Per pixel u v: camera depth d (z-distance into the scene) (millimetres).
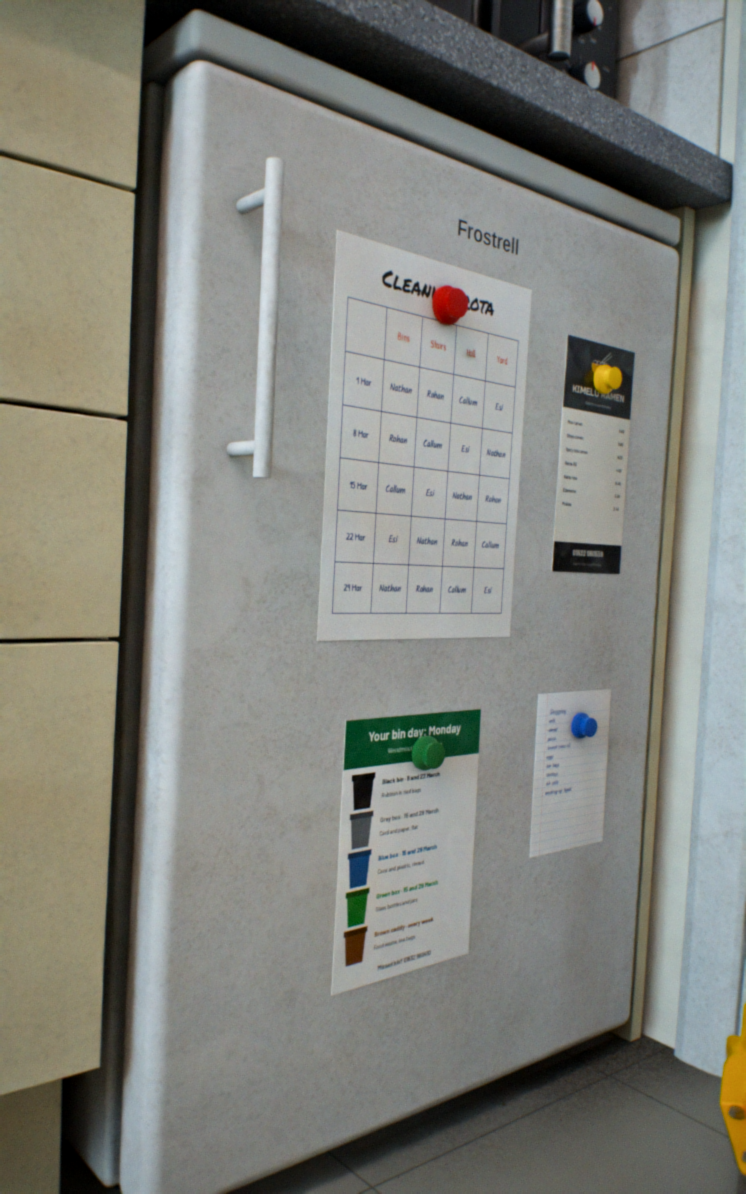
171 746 654
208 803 672
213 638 665
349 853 753
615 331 913
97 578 632
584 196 879
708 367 1010
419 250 757
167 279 653
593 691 929
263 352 627
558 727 901
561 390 872
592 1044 1033
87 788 638
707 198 979
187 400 643
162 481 657
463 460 802
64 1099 769
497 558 835
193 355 643
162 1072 665
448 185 771
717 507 984
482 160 799
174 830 658
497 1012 874
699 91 1014
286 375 688
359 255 721
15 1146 691
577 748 920
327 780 736
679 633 1032
